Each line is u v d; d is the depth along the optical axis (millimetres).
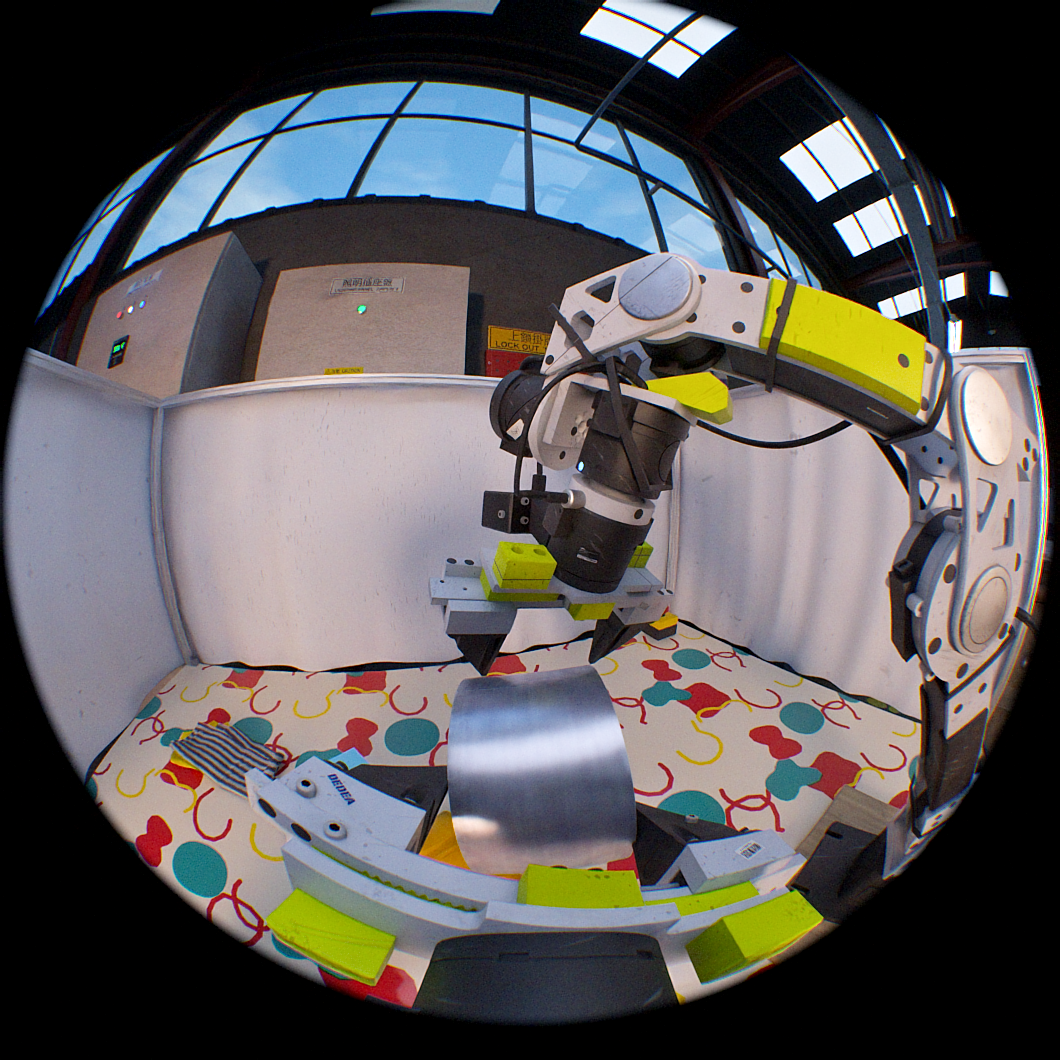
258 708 353
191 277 363
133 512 290
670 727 395
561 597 211
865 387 73
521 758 105
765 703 389
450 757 105
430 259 906
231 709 318
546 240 1051
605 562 182
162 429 351
